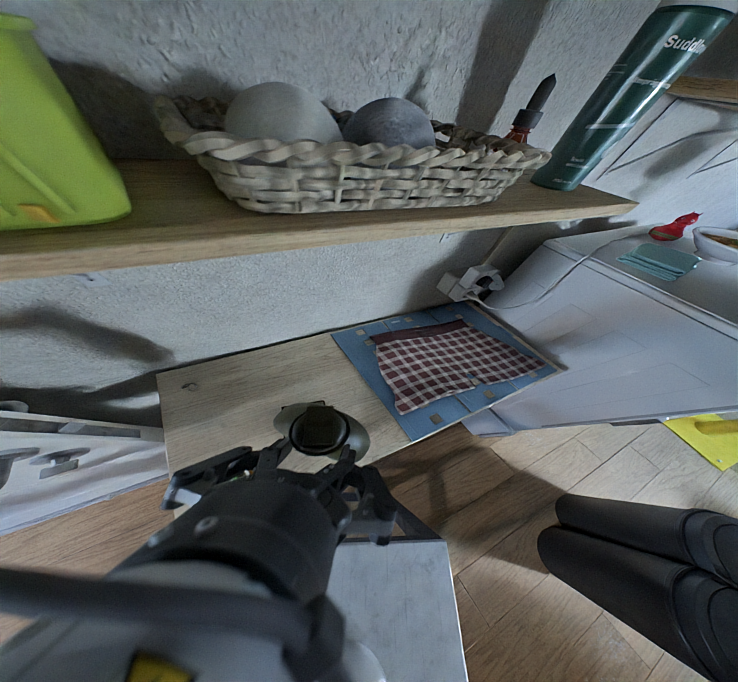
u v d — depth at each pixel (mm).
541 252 615
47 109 95
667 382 521
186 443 442
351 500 916
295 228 159
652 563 704
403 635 369
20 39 93
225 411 490
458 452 1260
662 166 573
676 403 526
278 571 76
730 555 643
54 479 463
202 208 164
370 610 383
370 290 577
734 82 321
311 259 414
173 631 52
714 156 625
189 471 148
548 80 208
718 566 631
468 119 301
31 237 121
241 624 54
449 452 1254
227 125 135
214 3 165
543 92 214
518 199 262
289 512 101
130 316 377
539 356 694
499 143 226
